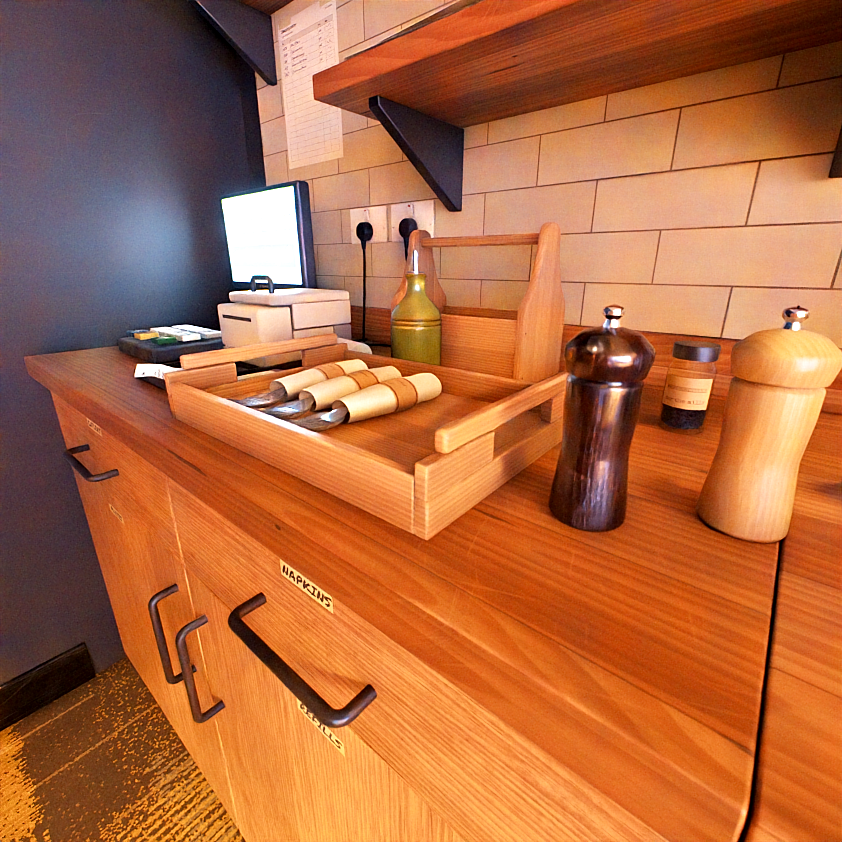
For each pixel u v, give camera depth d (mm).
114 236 1037
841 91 486
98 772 979
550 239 621
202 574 560
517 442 384
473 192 802
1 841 862
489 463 345
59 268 973
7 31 842
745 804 153
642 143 616
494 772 274
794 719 181
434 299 826
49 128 914
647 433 486
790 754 168
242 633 398
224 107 1159
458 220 836
